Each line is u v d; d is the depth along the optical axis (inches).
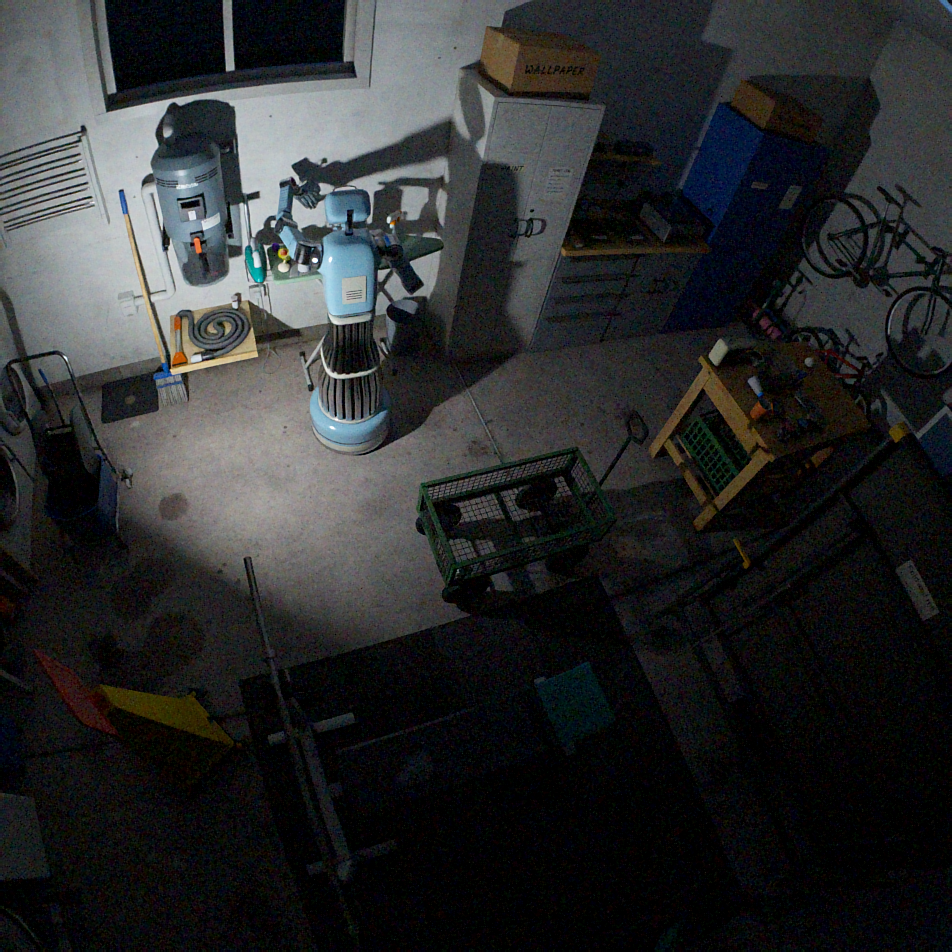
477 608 108.25
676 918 67.20
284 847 78.82
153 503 109.99
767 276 181.59
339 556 110.19
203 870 73.98
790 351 116.65
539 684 83.24
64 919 62.15
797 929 75.62
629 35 93.64
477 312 130.12
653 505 127.89
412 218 120.96
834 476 143.48
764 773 89.21
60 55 60.71
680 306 155.13
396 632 103.32
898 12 76.19
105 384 124.16
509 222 109.86
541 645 105.44
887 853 57.14
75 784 76.85
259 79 84.16
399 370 139.88
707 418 124.51
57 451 91.94
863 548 61.80
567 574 114.98
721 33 95.96
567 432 136.33
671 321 160.22
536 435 134.36
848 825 65.71
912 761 54.66
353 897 60.21
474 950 72.78
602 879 81.61
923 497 51.93
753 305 178.15
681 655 107.84
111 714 52.03
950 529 48.73
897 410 143.94
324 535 112.22
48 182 78.87
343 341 100.44
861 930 73.89
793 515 132.82
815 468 122.50
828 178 142.80
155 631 95.56
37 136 70.53
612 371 151.24
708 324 168.47
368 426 117.40
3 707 80.62
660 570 118.44
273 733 89.27
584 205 128.00
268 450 121.45
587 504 112.02
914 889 78.17
